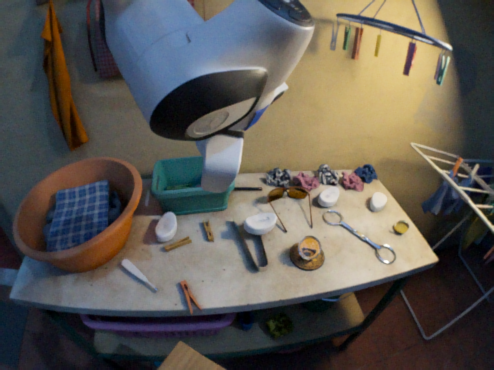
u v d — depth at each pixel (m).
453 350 1.039
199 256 0.610
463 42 0.697
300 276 0.586
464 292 1.368
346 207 0.798
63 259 0.406
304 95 0.777
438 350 1.061
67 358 0.890
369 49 0.704
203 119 0.197
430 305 1.318
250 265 0.603
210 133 0.232
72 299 0.456
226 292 0.539
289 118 0.819
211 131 0.229
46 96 0.582
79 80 0.592
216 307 0.509
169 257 0.598
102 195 0.637
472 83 0.823
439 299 1.348
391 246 0.672
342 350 1.133
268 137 0.849
